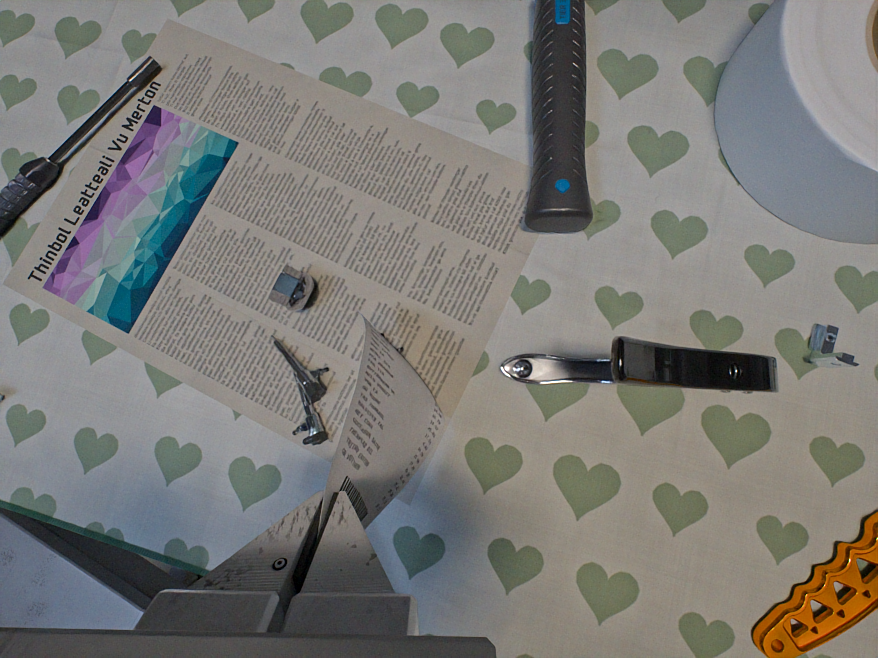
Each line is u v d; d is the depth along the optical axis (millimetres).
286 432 225
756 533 202
